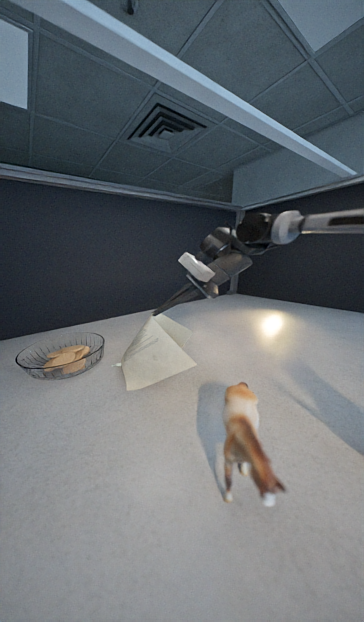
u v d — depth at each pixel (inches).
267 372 19.91
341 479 10.37
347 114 56.46
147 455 12.04
